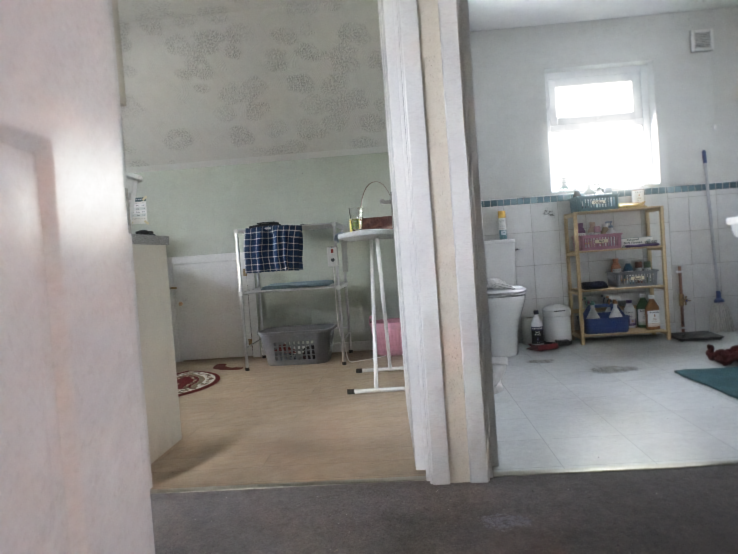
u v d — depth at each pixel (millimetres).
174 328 4992
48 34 479
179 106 4544
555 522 1664
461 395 1986
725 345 4014
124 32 4094
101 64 570
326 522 1768
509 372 3658
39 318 452
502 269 4544
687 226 4636
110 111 582
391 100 2072
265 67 4309
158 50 4199
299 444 2534
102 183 554
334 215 4896
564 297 4708
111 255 562
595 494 1827
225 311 4962
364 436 2580
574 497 1816
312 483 2072
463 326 1963
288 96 4493
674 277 4654
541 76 4667
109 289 553
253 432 2763
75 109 514
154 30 4088
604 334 4402
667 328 4373
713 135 4608
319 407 3138
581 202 4411
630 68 4738
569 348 4322
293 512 1855
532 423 2591
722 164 4612
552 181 4802
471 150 2063
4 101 416
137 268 2417
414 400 2104
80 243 506
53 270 469
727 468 1952
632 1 4316
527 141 4690
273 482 2119
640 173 4701
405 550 1568
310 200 4903
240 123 4668
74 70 517
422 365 1989
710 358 3542
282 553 1600
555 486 1908
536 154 4689
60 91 491
